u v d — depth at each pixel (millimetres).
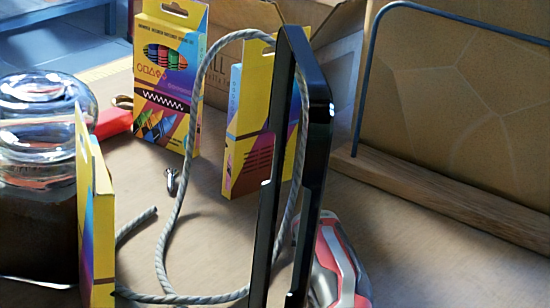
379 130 544
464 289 443
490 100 478
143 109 550
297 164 463
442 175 531
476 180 515
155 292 415
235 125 476
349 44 606
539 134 471
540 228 484
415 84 506
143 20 520
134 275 426
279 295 422
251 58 459
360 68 536
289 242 467
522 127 474
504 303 435
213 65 601
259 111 483
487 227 493
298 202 507
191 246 454
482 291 443
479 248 480
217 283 426
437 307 426
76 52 2766
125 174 517
